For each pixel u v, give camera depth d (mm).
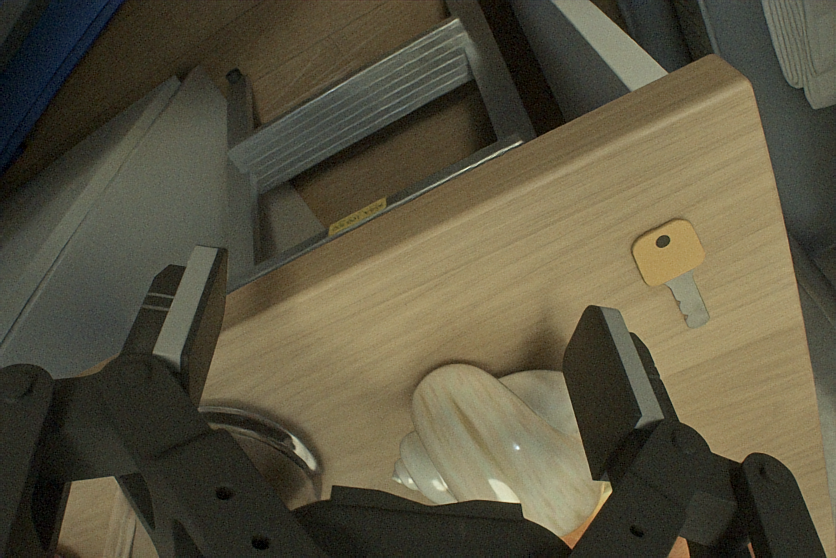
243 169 875
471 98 1067
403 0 966
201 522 82
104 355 582
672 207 202
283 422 261
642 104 196
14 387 96
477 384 207
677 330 235
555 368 245
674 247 208
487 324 231
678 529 96
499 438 195
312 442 270
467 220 205
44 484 105
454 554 93
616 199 200
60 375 525
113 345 598
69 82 1027
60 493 105
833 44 497
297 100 1063
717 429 272
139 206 725
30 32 827
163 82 954
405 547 92
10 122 907
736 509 116
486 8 975
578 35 345
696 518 120
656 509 99
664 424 122
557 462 197
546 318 230
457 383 209
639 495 100
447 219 207
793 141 613
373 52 1016
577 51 390
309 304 224
